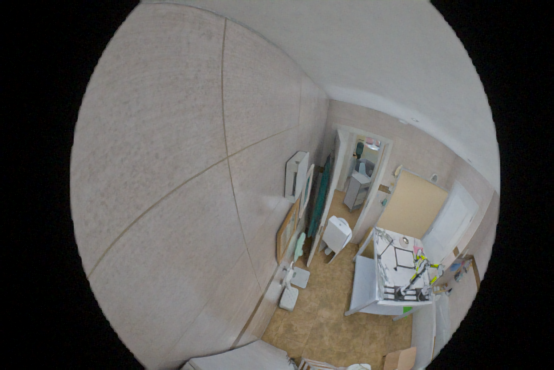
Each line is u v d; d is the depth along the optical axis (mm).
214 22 81
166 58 59
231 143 205
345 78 416
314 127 869
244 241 317
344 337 969
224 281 251
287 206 649
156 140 87
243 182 265
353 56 204
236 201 255
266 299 731
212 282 209
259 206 360
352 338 922
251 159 274
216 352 202
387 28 64
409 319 745
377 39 102
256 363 276
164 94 78
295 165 460
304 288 1701
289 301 1408
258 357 370
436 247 926
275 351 687
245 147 245
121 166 50
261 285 543
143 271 70
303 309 1419
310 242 2454
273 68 247
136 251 66
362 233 2210
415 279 617
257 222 369
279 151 404
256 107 240
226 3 60
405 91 258
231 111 183
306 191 1052
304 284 1738
